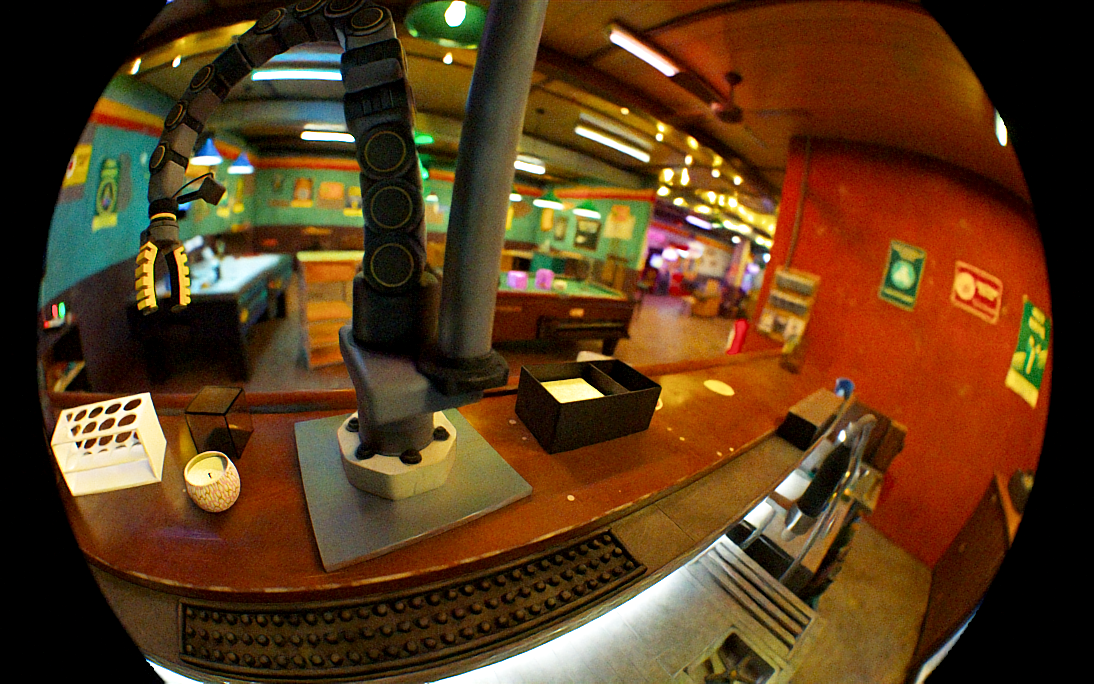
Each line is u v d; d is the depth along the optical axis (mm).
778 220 2293
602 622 468
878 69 716
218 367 2148
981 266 837
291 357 2661
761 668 357
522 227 8368
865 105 1083
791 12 732
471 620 260
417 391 278
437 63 2081
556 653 404
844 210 1782
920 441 1304
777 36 961
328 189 5775
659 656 401
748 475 561
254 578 203
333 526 292
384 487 346
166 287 1553
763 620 453
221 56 171
